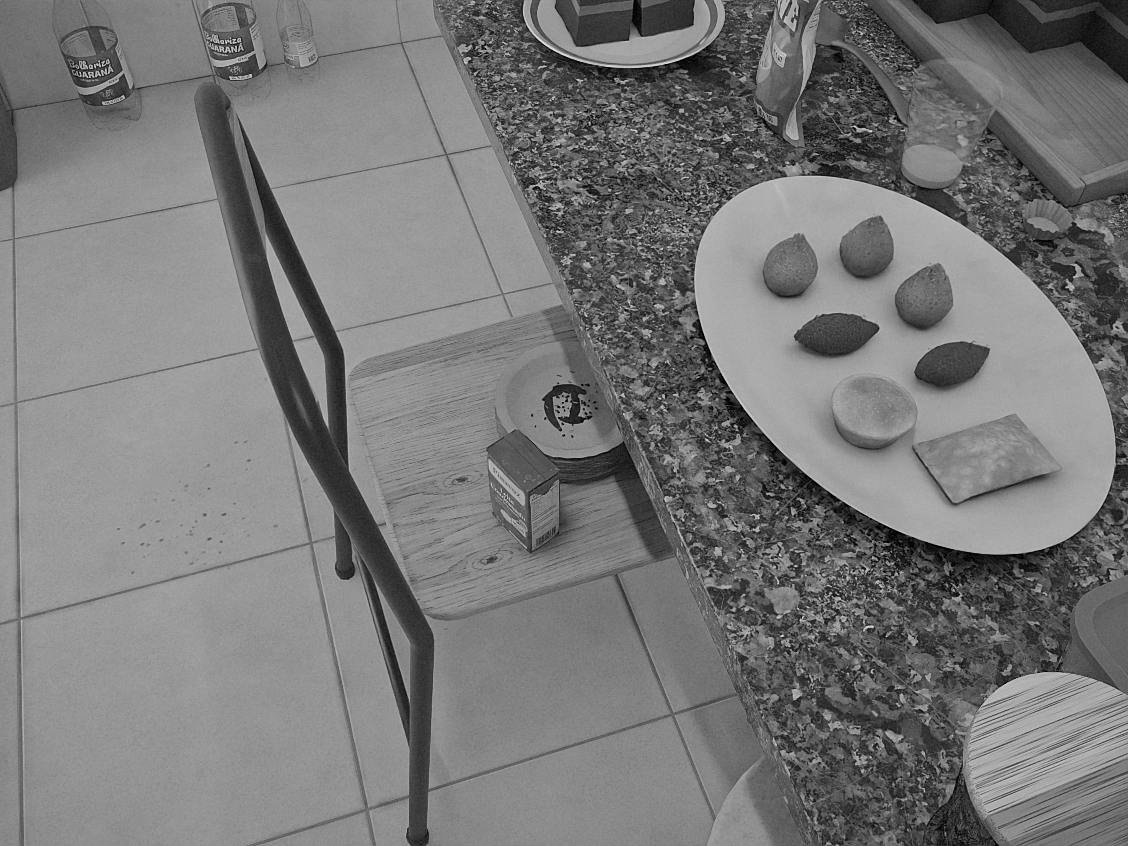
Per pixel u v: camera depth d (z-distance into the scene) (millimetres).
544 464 947
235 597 1492
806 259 771
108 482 1610
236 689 1409
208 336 1793
